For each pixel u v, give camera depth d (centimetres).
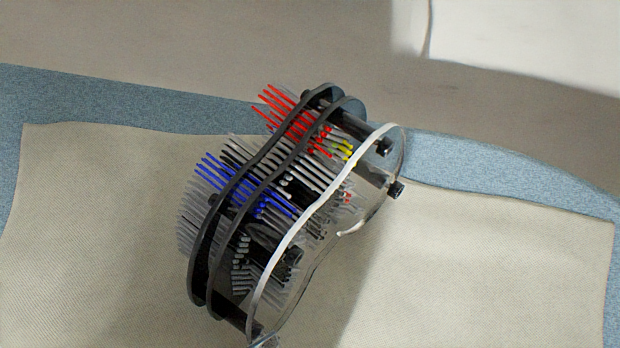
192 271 74.9
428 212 83.6
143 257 83.7
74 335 81.6
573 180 84.2
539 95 95.1
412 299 81.1
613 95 93.0
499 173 84.7
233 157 75.6
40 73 90.7
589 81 92.0
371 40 93.5
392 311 80.8
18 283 83.5
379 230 83.4
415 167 85.3
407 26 90.9
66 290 83.1
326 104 74.9
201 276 76.8
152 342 81.0
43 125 88.4
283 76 100.9
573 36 87.6
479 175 84.7
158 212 85.1
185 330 81.2
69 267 83.8
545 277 81.2
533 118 98.2
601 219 82.6
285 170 72.9
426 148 85.9
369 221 83.7
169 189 85.8
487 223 82.9
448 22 89.3
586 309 80.0
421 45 92.7
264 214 74.5
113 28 100.0
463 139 86.2
